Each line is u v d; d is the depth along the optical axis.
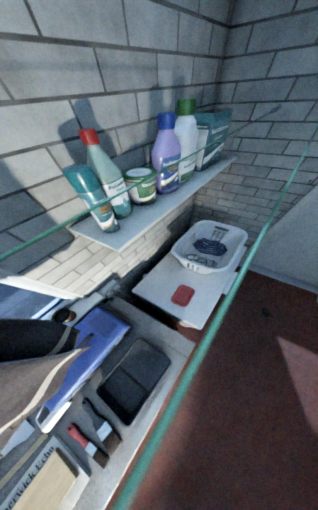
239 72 0.614
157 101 0.474
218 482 0.924
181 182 0.631
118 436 0.547
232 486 0.912
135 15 0.318
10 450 0.545
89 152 0.317
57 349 0.310
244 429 1.058
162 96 0.479
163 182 0.529
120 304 0.893
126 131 0.448
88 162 0.333
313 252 1.389
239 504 0.872
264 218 1.105
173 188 0.580
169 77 0.461
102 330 0.651
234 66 0.607
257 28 0.517
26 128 0.285
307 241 1.338
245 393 1.179
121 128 0.431
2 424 0.221
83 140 0.297
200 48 0.491
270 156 0.789
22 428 0.575
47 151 0.328
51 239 0.451
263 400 1.147
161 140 0.422
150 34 0.359
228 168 0.941
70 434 0.554
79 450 0.536
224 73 0.635
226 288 0.996
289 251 1.529
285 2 0.461
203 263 1.107
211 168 0.731
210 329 0.077
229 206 1.169
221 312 0.082
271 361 1.302
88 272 0.685
